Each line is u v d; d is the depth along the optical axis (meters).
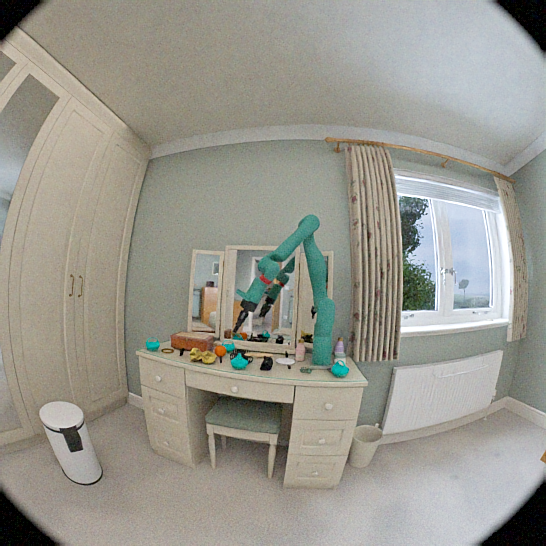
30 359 0.610
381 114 1.133
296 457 0.773
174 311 1.457
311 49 0.730
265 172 1.475
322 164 1.416
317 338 0.999
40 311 0.747
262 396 0.843
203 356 0.991
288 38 0.671
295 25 0.581
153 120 1.278
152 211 1.599
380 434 0.961
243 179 1.495
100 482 0.464
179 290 1.469
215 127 1.449
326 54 0.749
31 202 0.649
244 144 1.538
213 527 0.430
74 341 0.985
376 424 1.076
